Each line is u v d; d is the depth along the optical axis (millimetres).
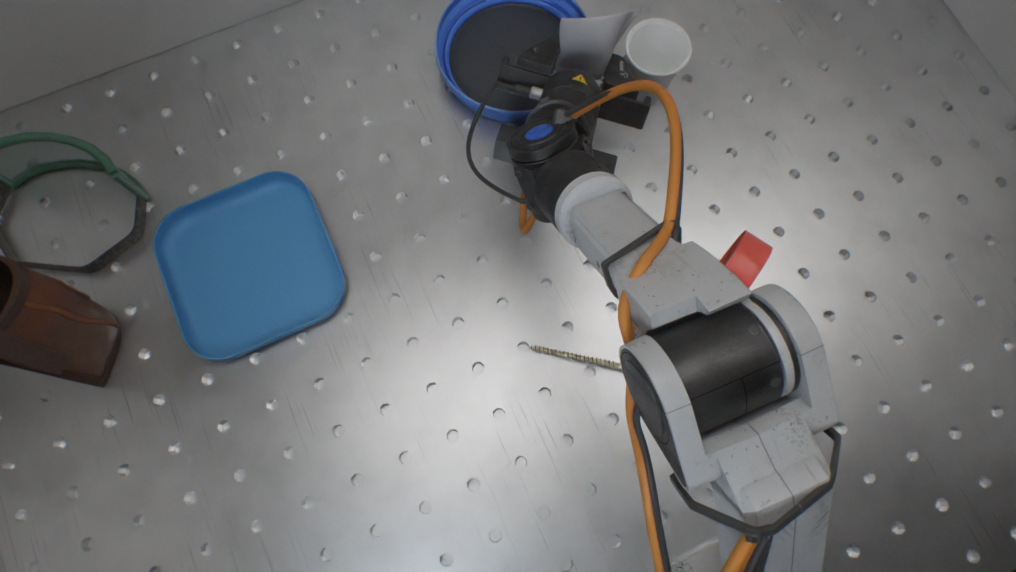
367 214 743
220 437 678
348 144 766
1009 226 744
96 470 669
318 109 777
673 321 383
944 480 671
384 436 679
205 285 719
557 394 692
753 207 748
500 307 728
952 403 691
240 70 790
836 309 717
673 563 642
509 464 673
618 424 684
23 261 727
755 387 346
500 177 756
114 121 772
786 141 770
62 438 685
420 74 790
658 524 387
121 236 735
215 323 708
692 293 365
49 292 594
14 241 733
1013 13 746
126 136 767
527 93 643
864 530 658
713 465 351
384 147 765
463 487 667
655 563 396
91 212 742
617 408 688
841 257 746
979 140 771
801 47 803
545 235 738
